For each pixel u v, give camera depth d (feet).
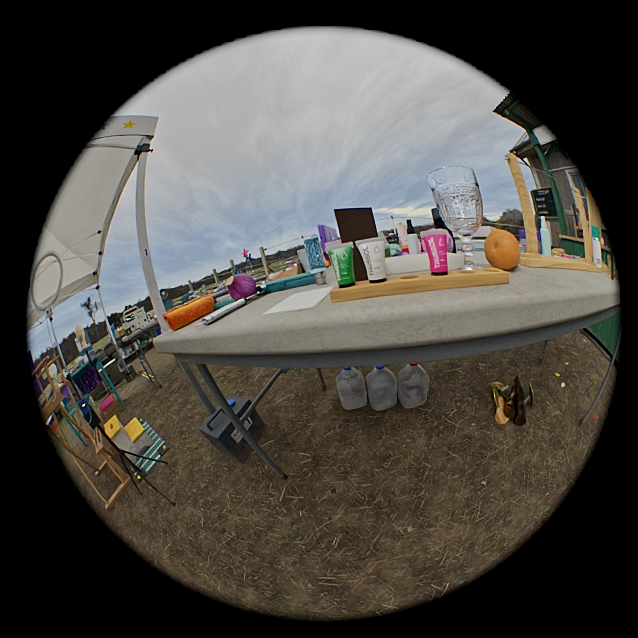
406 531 0.939
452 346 0.558
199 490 1.655
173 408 3.845
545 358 1.994
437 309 0.465
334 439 2.574
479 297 0.424
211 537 0.877
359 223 0.825
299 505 1.571
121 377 6.837
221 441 2.048
